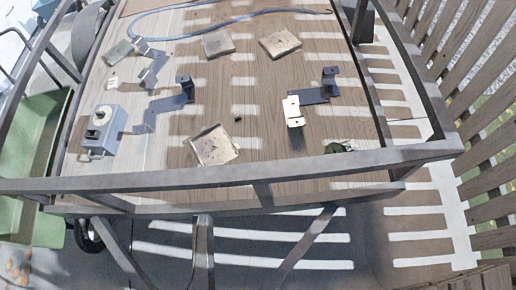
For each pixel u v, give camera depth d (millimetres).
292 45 986
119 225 1246
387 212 1141
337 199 709
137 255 1165
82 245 1003
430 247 1032
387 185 708
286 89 917
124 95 993
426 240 1050
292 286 1042
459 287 668
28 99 1162
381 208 1154
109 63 1105
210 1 1215
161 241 1191
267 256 1117
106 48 1165
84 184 488
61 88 1130
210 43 1039
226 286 1069
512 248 707
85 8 1286
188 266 1125
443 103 486
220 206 736
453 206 1100
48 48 836
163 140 874
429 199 1137
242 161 805
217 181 464
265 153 813
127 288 1088
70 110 985
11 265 1153
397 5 1543
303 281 1047
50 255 1184
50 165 948
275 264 1096
